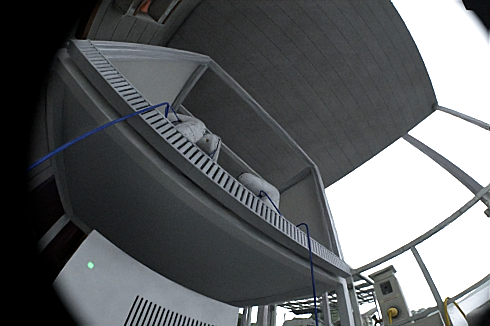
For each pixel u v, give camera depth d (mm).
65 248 844
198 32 1129
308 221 854
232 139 1739
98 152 248
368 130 1618
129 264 224
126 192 308
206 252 414
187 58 569
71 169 280
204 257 434
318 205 885
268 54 1271
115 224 399
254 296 624
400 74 1256
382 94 1395
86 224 454
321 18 1062
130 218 365
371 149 1735
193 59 633
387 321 726
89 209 378
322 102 1497
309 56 1267
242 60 1301
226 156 1850
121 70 330
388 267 1006
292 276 474
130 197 316
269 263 426
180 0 666
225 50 1244
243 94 899
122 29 601
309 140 1718
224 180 278
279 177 1982
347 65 1283
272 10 1041
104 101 179
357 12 988
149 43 953
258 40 1200
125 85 194
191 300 276
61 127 204
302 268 375
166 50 435
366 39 1123
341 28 1096
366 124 1584
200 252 418
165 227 366
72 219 407
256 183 600
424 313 495
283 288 544
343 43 1173
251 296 627
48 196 821
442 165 1743
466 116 936
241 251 396
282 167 1907
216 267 466
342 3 958
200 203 262
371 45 1148
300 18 1075
